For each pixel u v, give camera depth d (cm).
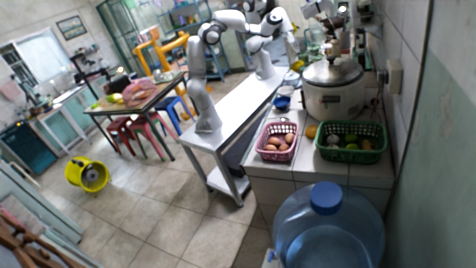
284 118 104.5
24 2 324.7
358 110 86.1
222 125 154.3
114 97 237.3
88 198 234.4
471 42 22.7
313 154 81.4
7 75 313.0
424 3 35.6
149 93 209.9
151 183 224.6
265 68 189.2
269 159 84.4
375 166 67.6
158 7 567.5
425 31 36.5
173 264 144.0
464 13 23.7
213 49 354.7
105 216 202.5
